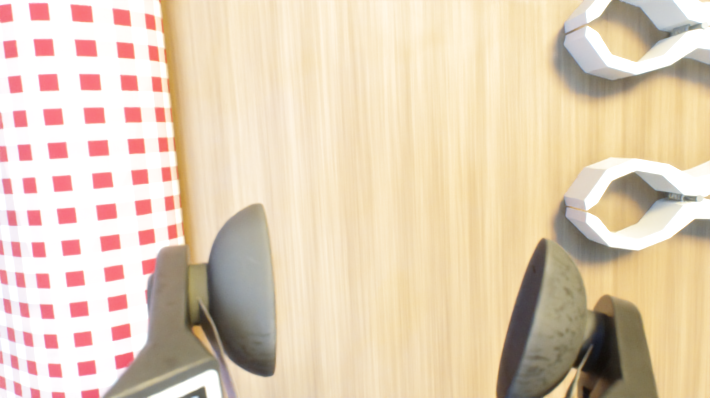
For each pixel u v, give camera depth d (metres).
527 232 0.271
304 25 0.250
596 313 0.106
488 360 0.279
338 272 0.267
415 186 0.264
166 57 0.248
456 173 0.265
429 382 0.278
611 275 0.277
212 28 0.248
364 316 0.271
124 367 0.226
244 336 0.094
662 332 0.283
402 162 0.262
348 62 0.254
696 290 0.282
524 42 0.259
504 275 0.273
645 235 0.255
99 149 0.213
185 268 0.097
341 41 0.253
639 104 0.267
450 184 0.265
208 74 0.250
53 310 0.215
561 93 0.263
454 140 0.262
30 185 0.208
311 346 0.271
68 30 0.203
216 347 0.094
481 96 0.261
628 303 0.104
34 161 0.206
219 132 0.254
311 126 0.257
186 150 0.254
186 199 0.257
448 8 0.254
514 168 0.266
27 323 0.221
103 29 0.210
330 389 0.275
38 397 0.225
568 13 0.258
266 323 0.092
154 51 0.227
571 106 0.264
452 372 0.278
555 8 0.258
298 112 0.255
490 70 0.259
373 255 0.267
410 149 0.261
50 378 0.221
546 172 0.268
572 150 0.267
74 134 0.208
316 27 0.251
